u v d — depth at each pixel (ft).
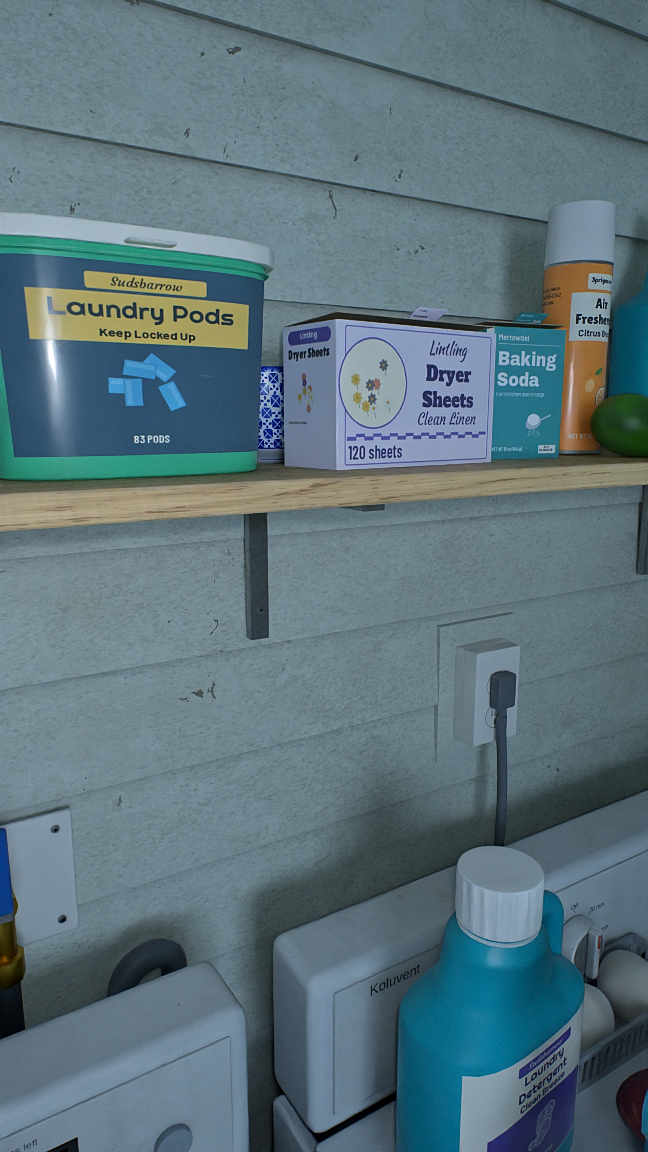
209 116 2.172
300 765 2.741
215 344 1.674
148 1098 1.926
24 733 2.205
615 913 2.848
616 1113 2.345
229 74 2.190
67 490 1.375
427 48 2.498
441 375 2.035
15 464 1.557
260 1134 2.942
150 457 1.649
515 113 2.752
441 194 2.618
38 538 2.121
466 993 1.960
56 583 2.184
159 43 2.080
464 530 2.964
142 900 2.505
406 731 2.982
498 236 2.802
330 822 2.836
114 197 2.084
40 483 1.514
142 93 2.070
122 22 2.025
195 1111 2.010
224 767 2.583
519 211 2.808
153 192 2.137
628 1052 2.522
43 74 1.939
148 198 2.132
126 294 1.551
